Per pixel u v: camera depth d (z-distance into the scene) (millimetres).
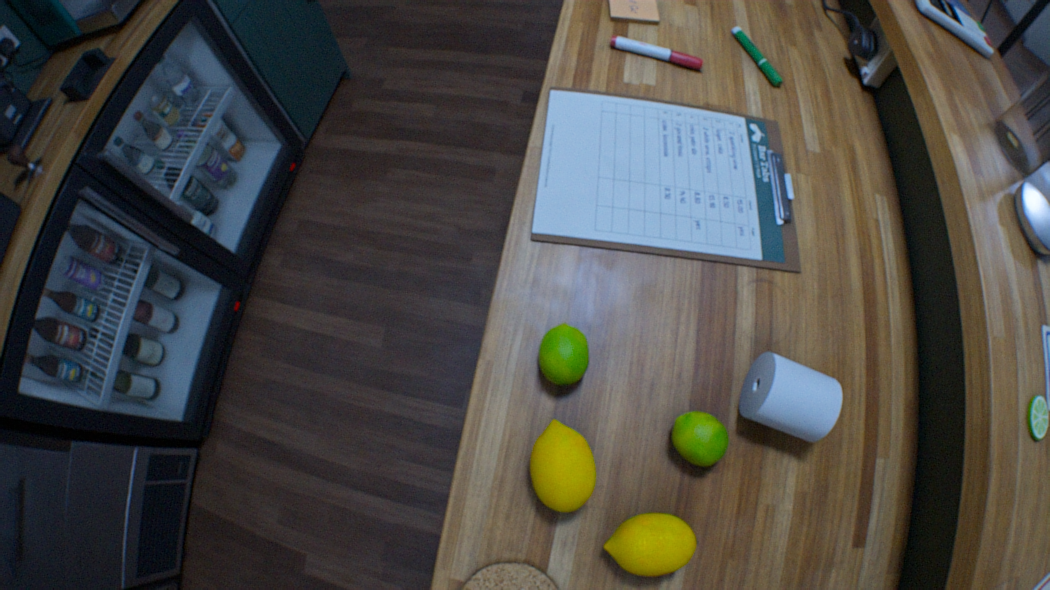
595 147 514
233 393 1301
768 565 358
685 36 592
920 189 456
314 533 1157
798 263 464
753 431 406
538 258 470
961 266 323
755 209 487
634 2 605
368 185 1563
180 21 790
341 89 1736
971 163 337
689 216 483
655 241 472
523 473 397
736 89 556
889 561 345
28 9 511
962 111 364
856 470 385
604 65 567
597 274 464
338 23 1901
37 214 530
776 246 470
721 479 391
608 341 440
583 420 414
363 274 1445
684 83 557
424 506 1198
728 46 588
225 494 1182
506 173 1572
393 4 1936
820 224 485
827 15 637
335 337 1371
